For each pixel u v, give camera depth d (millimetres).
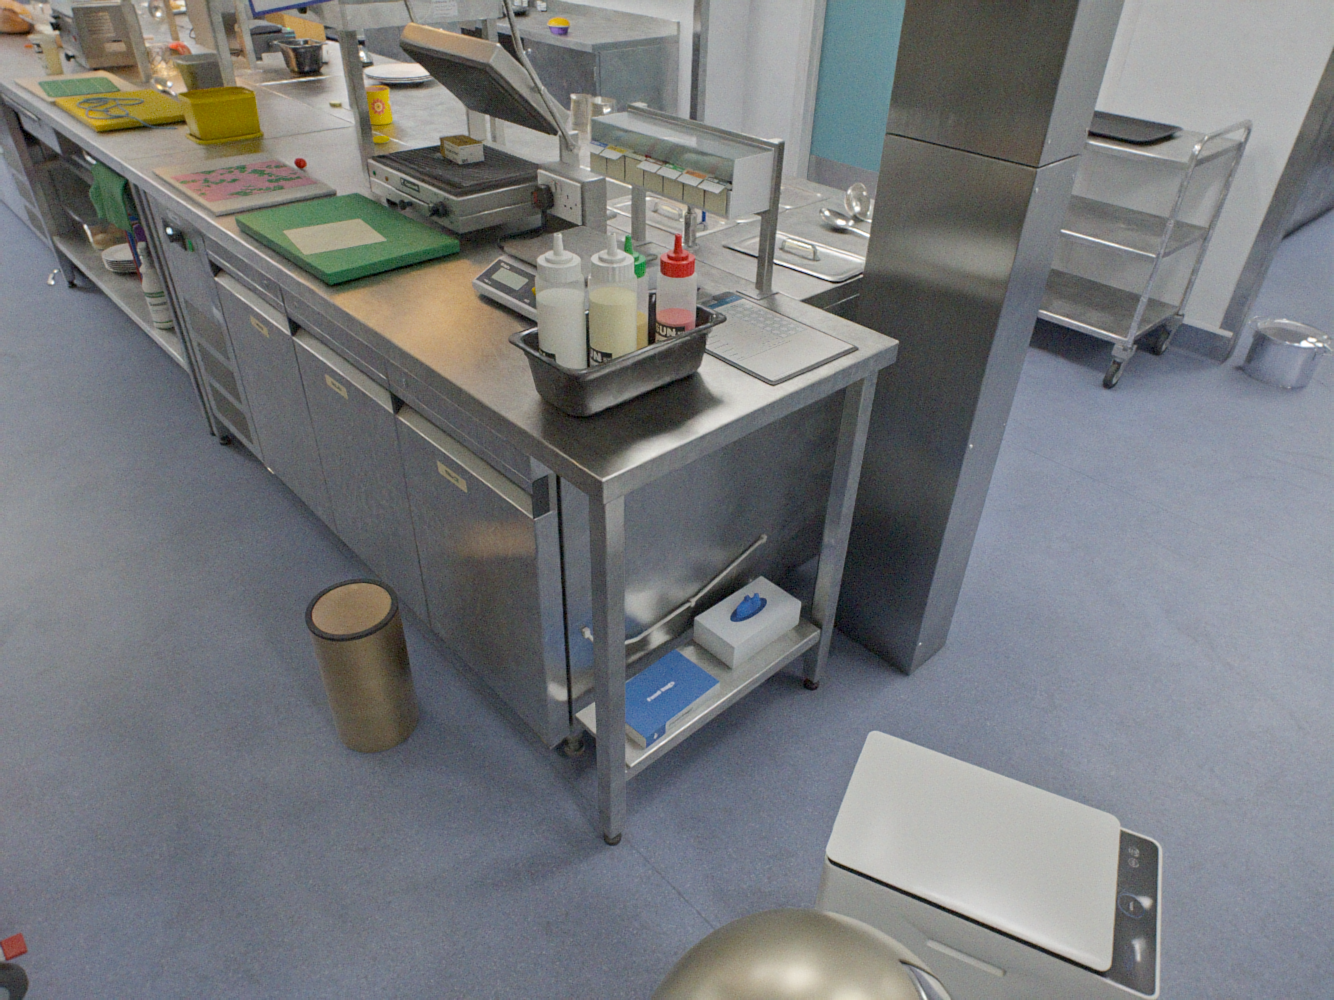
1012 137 1502
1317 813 1886
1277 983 1591
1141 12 3378
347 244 1883
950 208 1633
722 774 1929
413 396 1649
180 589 2371
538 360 1343
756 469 1874
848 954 864
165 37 4126
